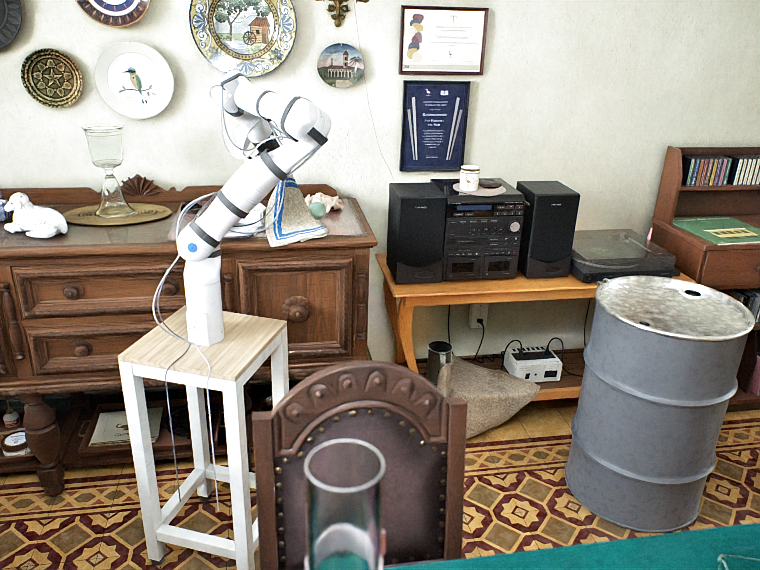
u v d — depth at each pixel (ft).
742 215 9.154
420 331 9.100
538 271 7.765
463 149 8.094
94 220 6.779
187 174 7.669
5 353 6.431
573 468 7.538
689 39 8.110
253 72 7.222
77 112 7.188
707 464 6.899
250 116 5.756
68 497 7.246
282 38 7.153
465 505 7.328
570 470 7.637
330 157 7.893
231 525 6.936
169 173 7.627
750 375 9.146
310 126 4.885
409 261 7.404
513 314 9.264
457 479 4.048
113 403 8.282
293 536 3.933
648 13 7.887
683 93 8.383
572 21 7.762
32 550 6.537
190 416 6.816
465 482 7.685
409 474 3.938
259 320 6.177
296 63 7.393
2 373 6.472
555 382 8.603
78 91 7.053
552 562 3.467
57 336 6.427
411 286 7.472
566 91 8.093
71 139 7.287
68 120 7.204
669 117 8.482
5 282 6.174
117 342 6.654
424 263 7.448
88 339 6.584
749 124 8.731
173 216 7.121
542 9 7.643
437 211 7.221
